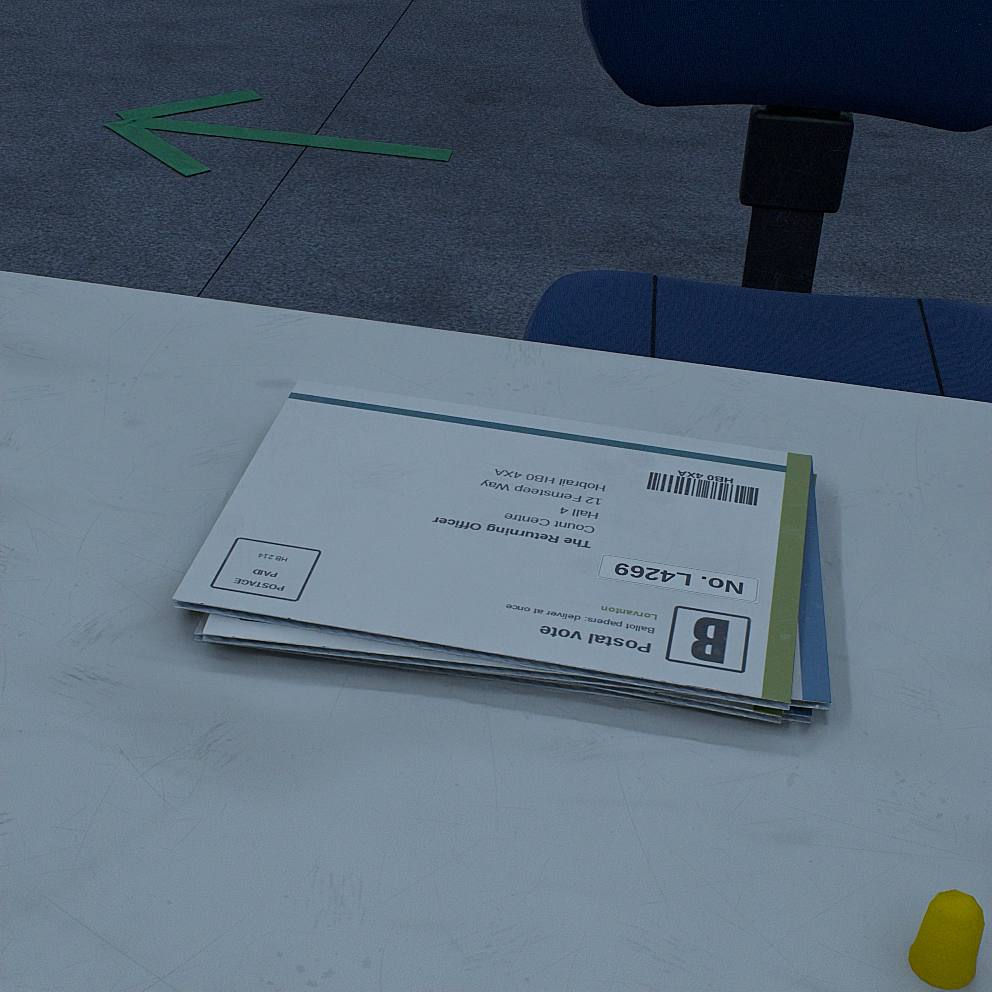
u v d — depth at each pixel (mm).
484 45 3455
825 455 765
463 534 670
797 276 1557
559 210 2802
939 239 2785
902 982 515
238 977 504
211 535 662
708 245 2720
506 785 578
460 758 588
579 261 2647
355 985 504
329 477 698
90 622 639
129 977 502
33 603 647
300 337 831
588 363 824
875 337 1418
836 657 645
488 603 636
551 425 739
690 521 685
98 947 511
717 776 587
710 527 682
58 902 524
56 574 663
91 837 548
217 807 562
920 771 594
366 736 594
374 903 531
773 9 1393
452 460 713
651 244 2712
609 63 1432
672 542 673
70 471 723
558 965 514
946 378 1362
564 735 600
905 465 762
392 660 618
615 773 585
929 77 1412
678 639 624
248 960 509
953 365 1379
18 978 500
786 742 603
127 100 3106
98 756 579
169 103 3098
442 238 2690
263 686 614
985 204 2914
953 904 506
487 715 607
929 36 1390
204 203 2753
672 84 1439
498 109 3165
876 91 1431
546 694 618
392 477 700
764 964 519
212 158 2906
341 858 546
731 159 3022
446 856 549
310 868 542
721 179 2945
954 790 587
